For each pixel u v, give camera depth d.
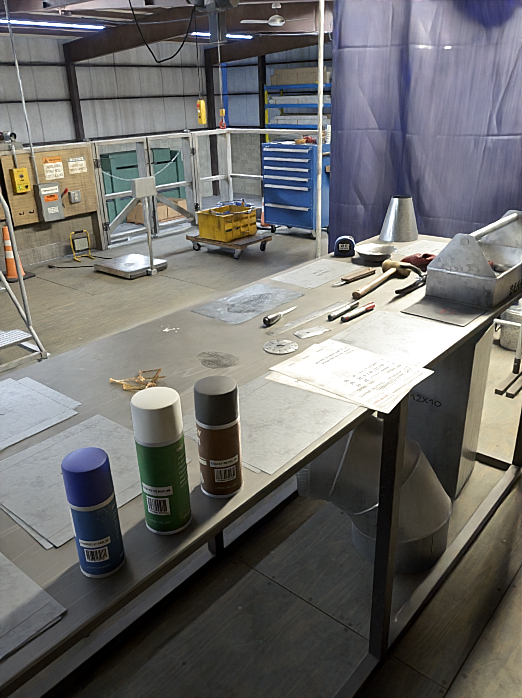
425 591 1.807
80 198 5.688
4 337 3.305
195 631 1.750
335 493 1.887
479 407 2.277
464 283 1.606
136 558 0.766
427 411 2.204
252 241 5.610
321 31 3.263
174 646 1.704
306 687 1.575
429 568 1.947
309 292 1.751
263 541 2.091
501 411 2.871
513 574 1.916
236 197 28.372
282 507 2.235
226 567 1.982
